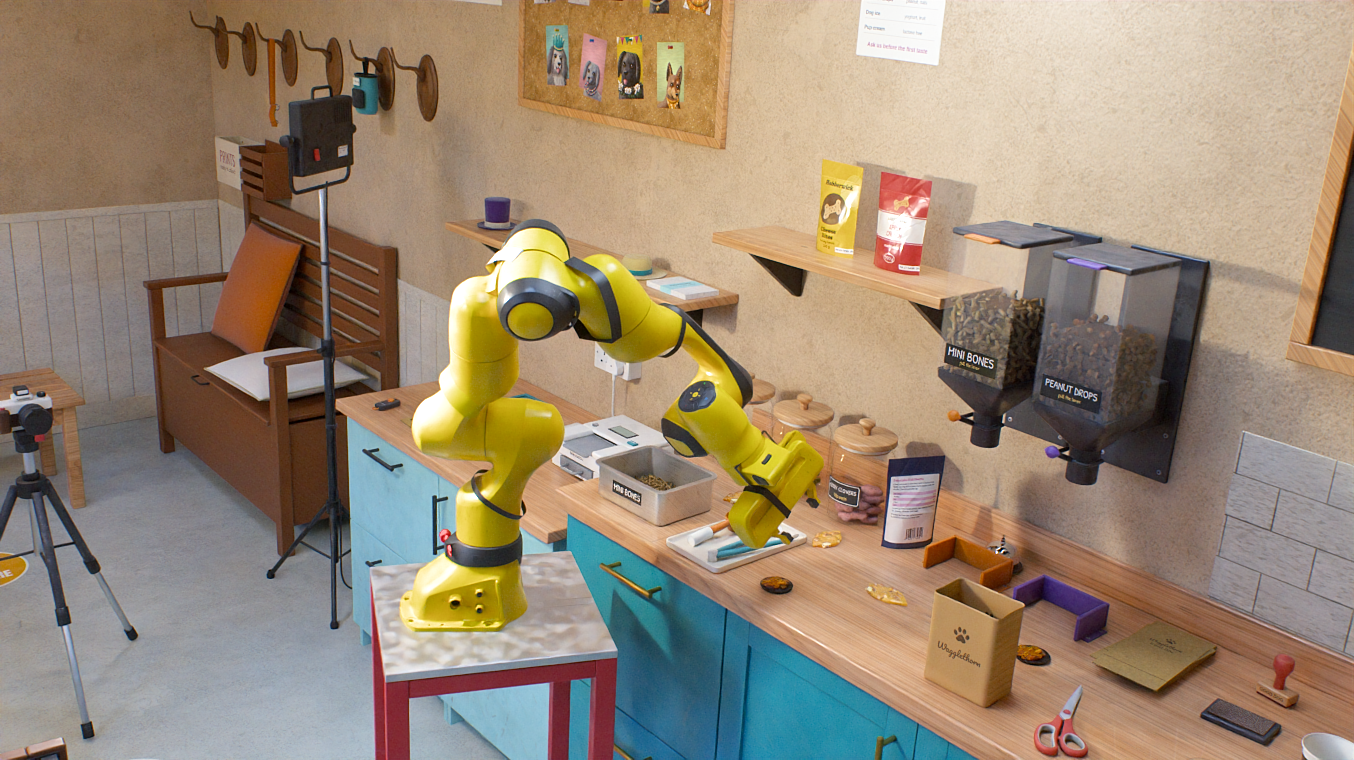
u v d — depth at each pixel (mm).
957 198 2432
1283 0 1913
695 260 3049
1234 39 1979
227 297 4775
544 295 1855
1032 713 1921
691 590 2367
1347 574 1978
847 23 2567
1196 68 2033
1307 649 2038
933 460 2422
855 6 2543
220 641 3698
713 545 2400
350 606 3937
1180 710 1954
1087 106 2190
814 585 2277
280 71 4641
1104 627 2193
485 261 3779
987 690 1916
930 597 2260
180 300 5314
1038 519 2414
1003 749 1827
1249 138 1987
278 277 4605
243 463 4369
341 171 4401
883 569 2355
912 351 2581
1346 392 1939
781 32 2709
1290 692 1985
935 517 2588
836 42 2597
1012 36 2280
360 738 3288
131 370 5260
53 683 3443
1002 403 2170
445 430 2086
